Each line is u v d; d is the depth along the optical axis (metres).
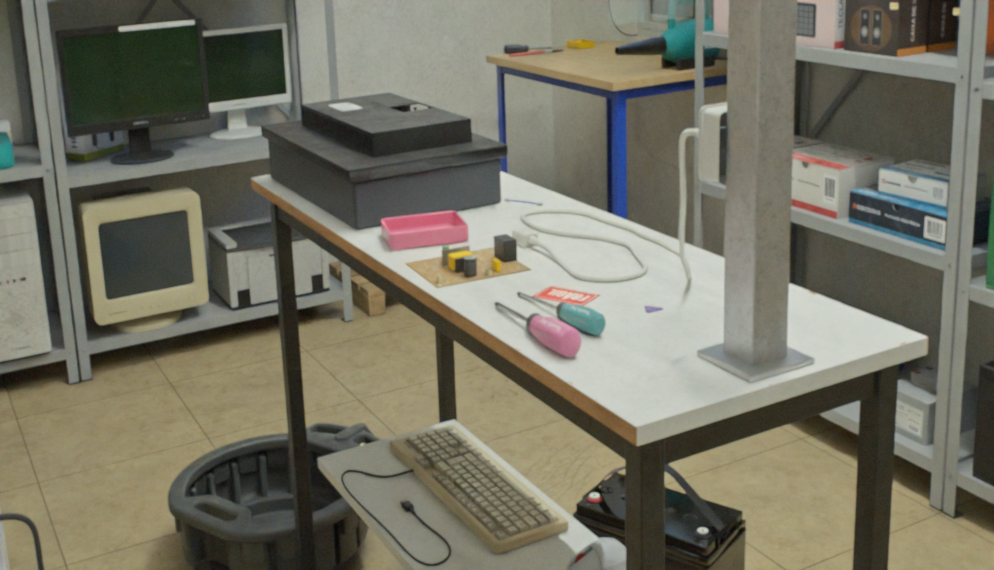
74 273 3.545
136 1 3.883
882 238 2.709
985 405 2.525
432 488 2.063
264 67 3.969
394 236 1.681
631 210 4.354
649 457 1.150
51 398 3.508
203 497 2.512
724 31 3.140
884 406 1.306
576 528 1.932
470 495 2.006
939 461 2.647
